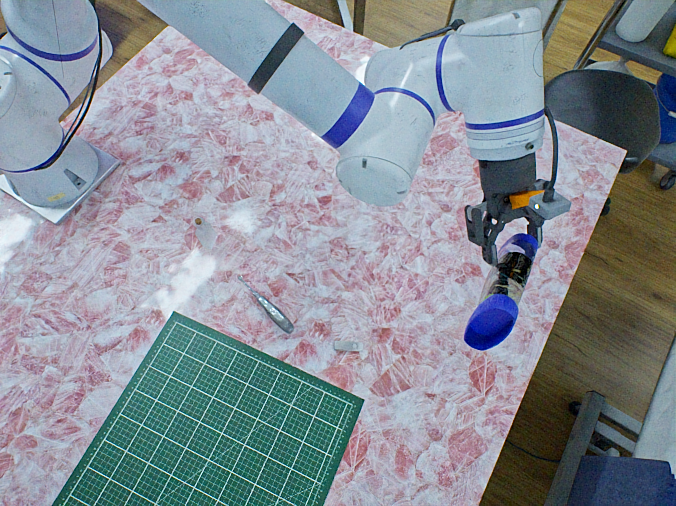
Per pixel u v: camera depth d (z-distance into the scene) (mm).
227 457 834
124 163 1111
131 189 1080
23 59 871
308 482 817
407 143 544
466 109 583
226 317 948
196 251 1012
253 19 475
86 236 1026
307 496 808
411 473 826
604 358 1617
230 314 951
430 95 580
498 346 926
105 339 927
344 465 831
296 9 1348
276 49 485
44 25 811
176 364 904
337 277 987
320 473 823
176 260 1002
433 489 816
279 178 1096
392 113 552
